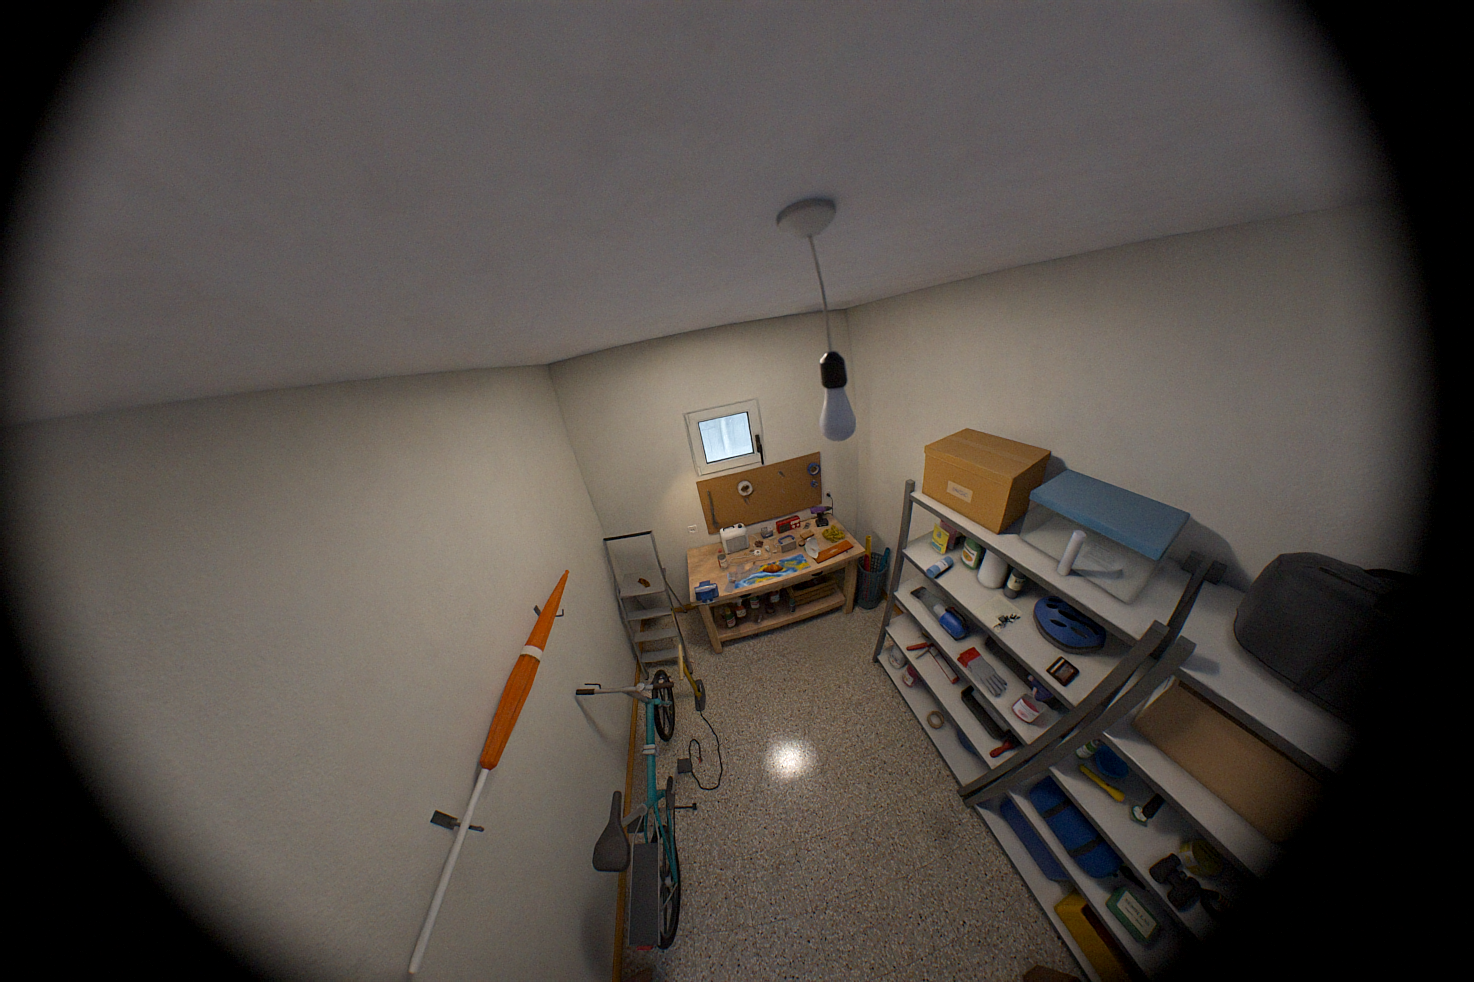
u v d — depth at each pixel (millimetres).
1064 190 192
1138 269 320
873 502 2108
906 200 287
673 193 244
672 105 129
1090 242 363
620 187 213
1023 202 248
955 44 70
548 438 1628
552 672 919
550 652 972
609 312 753
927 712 967
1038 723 405
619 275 467
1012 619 623
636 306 761
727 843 621
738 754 1091
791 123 157
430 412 753
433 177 120
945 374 1205
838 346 2033
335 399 419
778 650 1810
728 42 87
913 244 484
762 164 212
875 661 1471
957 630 859
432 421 756
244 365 160
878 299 1568
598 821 604
